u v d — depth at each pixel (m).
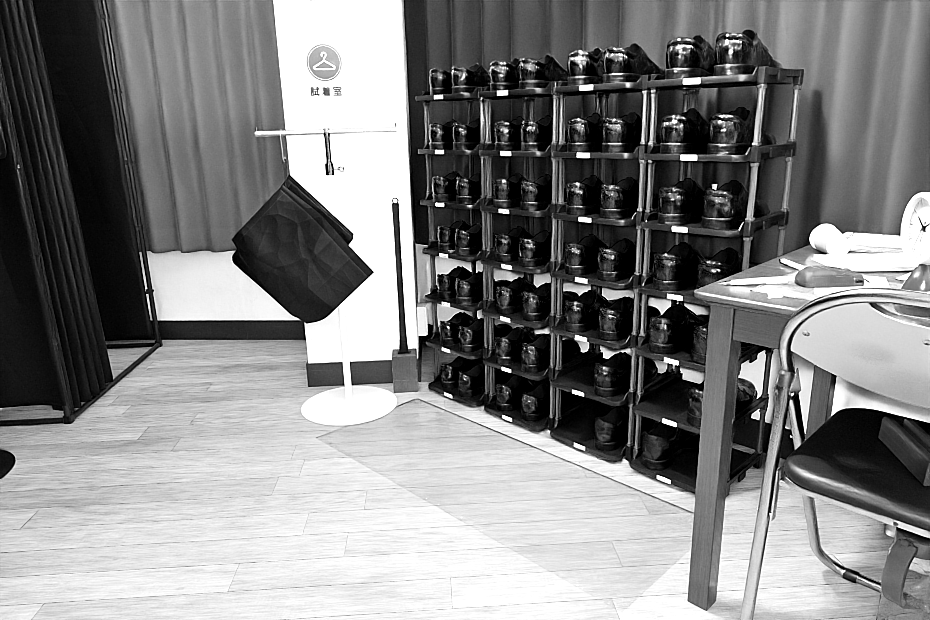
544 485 1.981
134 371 2.999
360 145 2.524
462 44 2.589
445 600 1.517
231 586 1.582
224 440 2.318
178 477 2.081
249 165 3.082
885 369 1.053
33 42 2.383
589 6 2.157
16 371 2.423
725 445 1.363
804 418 2.029
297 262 2.380
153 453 2.238
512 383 2.509
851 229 1.794
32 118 2.350
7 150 2.201
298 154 2.519
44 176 2.405
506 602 1.506
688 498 1.895
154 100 3.066
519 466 2.093
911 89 1.589
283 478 2.059
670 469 2.000
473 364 2.716
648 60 1.881
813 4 1.744
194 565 1.661
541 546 1.699
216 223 3.145
